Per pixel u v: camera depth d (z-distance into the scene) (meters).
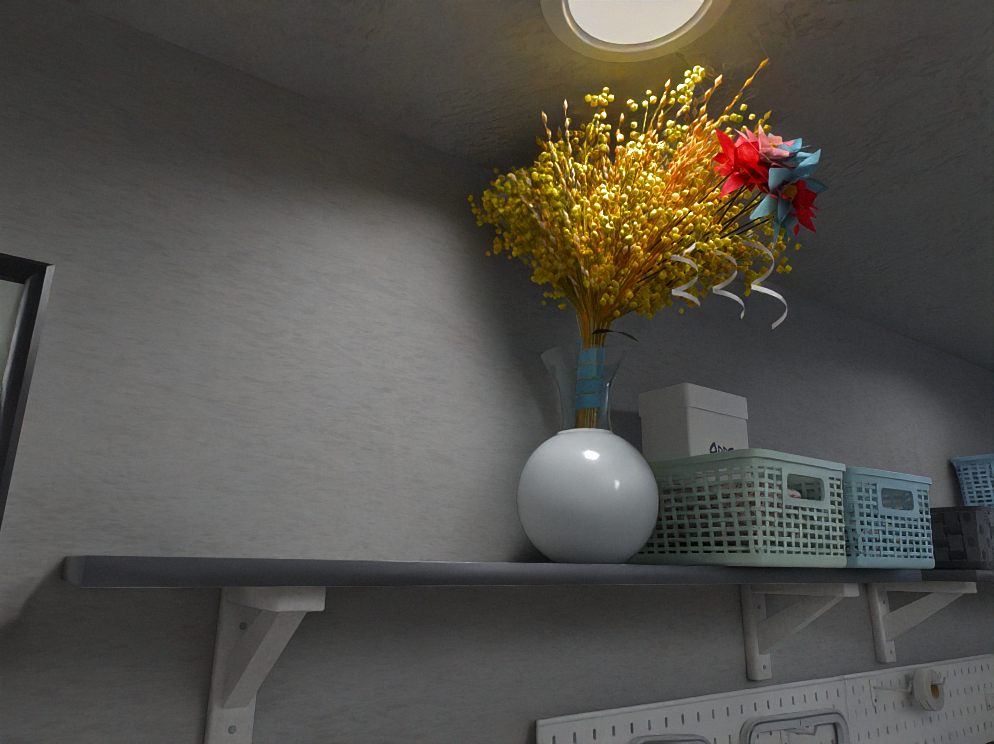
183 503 0.636
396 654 0.722
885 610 1.260
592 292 0.801
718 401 0.906
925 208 1.041
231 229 0.721
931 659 1.353
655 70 0.760
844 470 0.844
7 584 0.548
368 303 0.797
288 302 0.740
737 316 1.227
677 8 0.671
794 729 1.005
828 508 0.813
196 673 0.611
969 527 1.146
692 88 0.735
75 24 0.675
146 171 0.684
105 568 0.420
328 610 0.691
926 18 0.683
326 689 0.673
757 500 0.737
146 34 0.714
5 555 0.552
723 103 0.812
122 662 0.581
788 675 1.087
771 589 1.020
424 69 0.763
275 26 0.704
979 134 0.863
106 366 0.624
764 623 1.029
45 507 0.574
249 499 0.671
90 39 0.680
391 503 0.757
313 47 0.732
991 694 1.400
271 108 0.780
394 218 0.844
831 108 0.818
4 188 0.609
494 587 0.810
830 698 1.103
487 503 0.830
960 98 0.798
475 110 0.831
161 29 0.710
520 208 0.813
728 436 0.908
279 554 0.676
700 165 0.694
